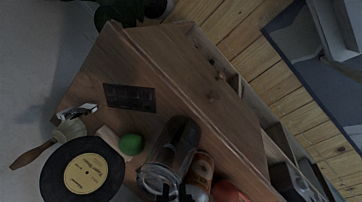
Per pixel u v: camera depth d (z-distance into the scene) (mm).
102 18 639
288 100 1109
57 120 502
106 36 341
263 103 1050
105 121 451
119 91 384
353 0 635
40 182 361
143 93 370
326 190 973
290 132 1203
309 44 940
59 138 438
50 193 364
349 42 736
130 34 350
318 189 965
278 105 1140
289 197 655
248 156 416
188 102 367
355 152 1145
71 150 405
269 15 934
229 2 956
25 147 464
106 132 444
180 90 368
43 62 635
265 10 929
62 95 615
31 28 679
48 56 662
